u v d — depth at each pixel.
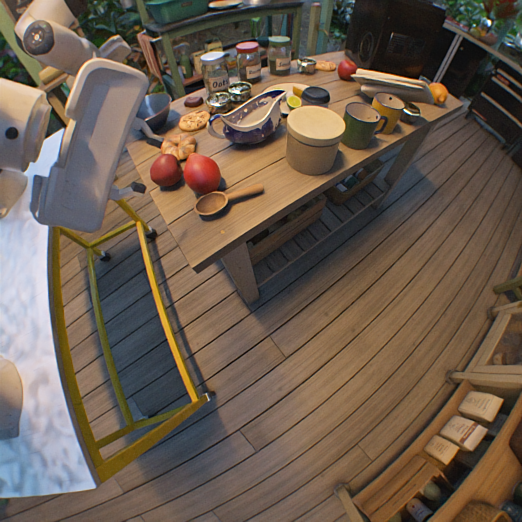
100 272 1.198
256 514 0.727
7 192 0.388
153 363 1.013
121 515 0.654
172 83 1.276
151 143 0.236
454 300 1.142
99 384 0.947
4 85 0.095
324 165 0.431
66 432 0.234
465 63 1.537
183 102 0.577
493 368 0.721
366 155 0.485
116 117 0.187
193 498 0.744
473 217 1.383
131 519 0.652
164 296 1.152
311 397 0.966
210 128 0.409
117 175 1.505
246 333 1.087
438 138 1.735
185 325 1.096
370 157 0.494
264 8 1.044
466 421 0.664
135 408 0.915
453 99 0.657
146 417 0.838
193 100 0.547
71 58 0.271
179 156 0.456
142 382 0.971
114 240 1.283
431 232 1.321
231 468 0.824
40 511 0.552
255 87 0.603
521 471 0.364
